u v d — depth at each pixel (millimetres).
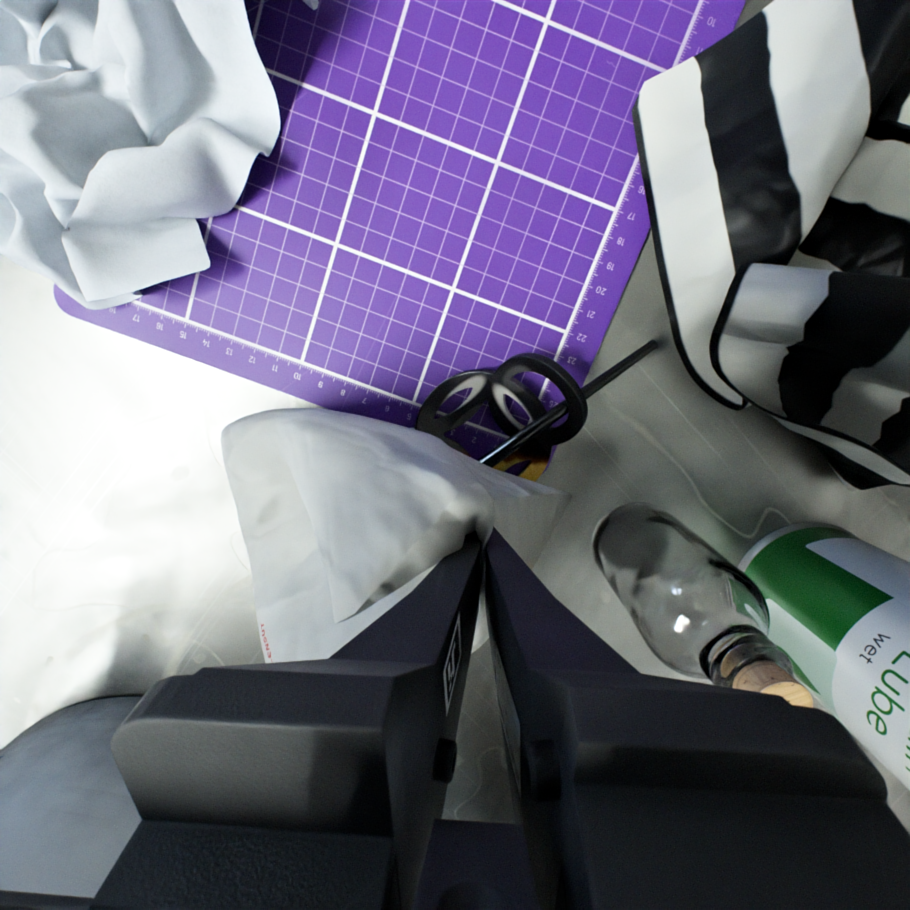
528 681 67
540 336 189
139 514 210
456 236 181
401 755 53
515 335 189
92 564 215
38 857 155
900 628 143
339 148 175
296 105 173
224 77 167
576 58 168
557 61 169
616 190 177
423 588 89
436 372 192
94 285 164
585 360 190
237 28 152
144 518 210
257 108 172
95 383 198
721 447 200
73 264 162
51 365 197
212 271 185
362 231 181
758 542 208
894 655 139
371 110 173
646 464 202
